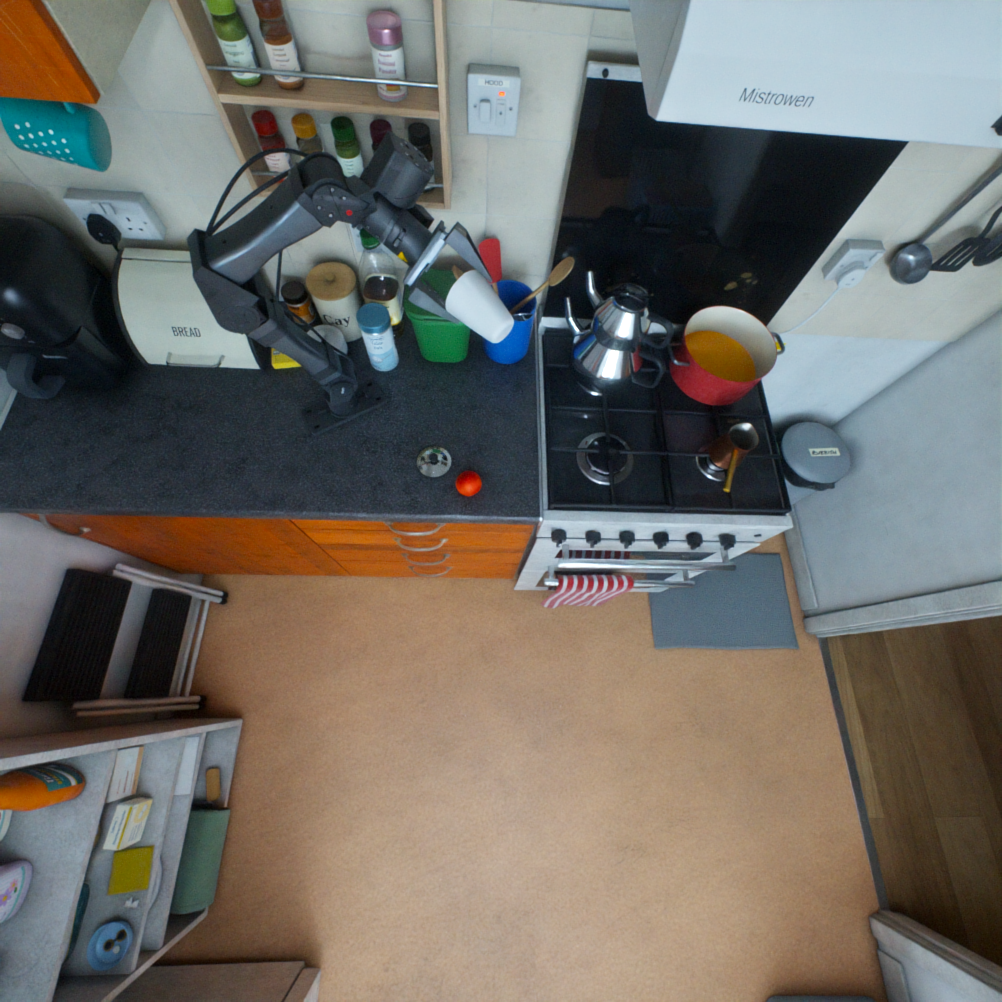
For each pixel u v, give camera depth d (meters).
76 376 1.021
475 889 1.540
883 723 1.817
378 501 1.036
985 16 0.364
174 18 0.701
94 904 1.147
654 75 0.426
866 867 1.640
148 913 1.229
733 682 1.832
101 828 1.201
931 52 0.378
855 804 1.709
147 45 0.731
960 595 1.315
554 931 1.515
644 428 1.169
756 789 1.704
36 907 0.931
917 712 1.840
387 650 1.785
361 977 1.442
